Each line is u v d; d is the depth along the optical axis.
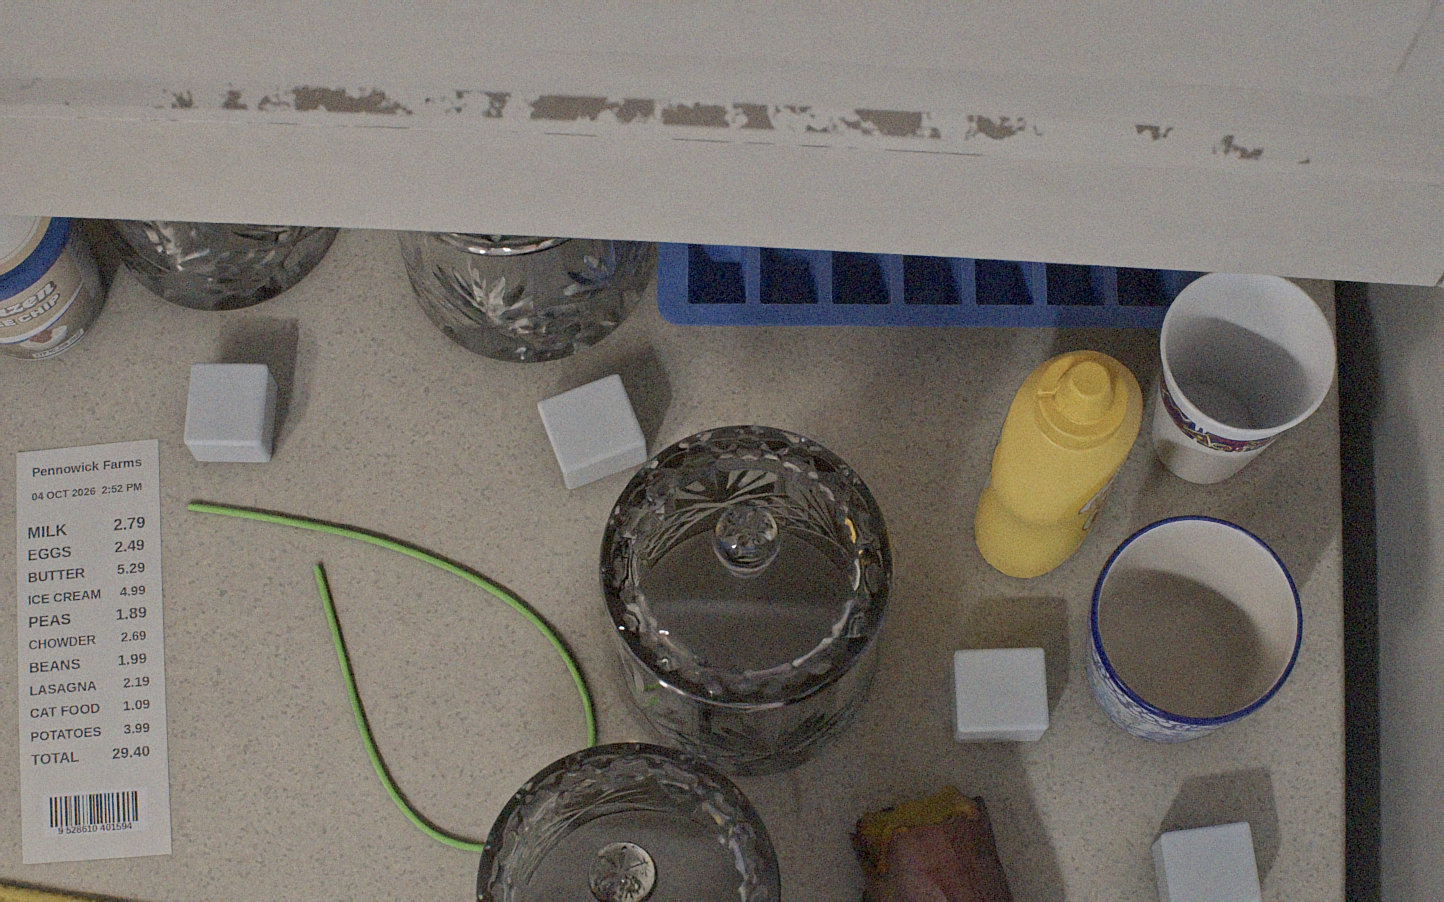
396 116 0.637
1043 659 1.100
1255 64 0.578
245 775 1.116
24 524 1.158
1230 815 1.104
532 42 0.592
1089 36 0.571
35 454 1.170
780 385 1.177
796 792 1.111
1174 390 1.048
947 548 1.149
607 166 0.656
